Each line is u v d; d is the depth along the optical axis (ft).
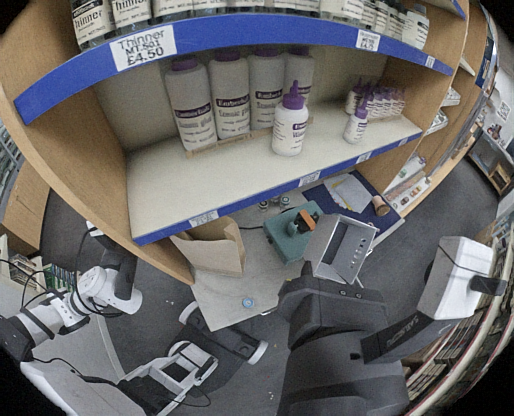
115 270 1.051
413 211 5.710
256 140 1.329
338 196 2.513
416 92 1.443
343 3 0.449
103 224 0.662
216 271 1.850
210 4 0.521
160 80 1.010
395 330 0.206
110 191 0.819
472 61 1.125
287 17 0.391
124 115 1.062
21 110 0.220
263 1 0.579
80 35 0.364
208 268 1.798
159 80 1.007
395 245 4.976
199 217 0.980
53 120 0.409
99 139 0.827
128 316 3.716
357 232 0.841
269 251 2.098
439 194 6.179
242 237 2.203
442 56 0.923
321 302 0.473
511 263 1.530
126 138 1.195
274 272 1.949
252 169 1.158
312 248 0.874
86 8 0.275
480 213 5.410
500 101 4.106
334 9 0.497
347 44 0.523
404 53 0.627
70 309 0.959
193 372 1.469
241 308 1.710
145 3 0.405
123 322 3.582
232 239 1.272
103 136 0.892
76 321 0.934
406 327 0.186
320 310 0.439
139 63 0.351
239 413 2.243
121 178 1.037
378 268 4.586
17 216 3.457
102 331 3.090
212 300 1.753
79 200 0.521
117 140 1.140
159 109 1.164
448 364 1.120
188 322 3.314
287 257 1.810
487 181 6.817
